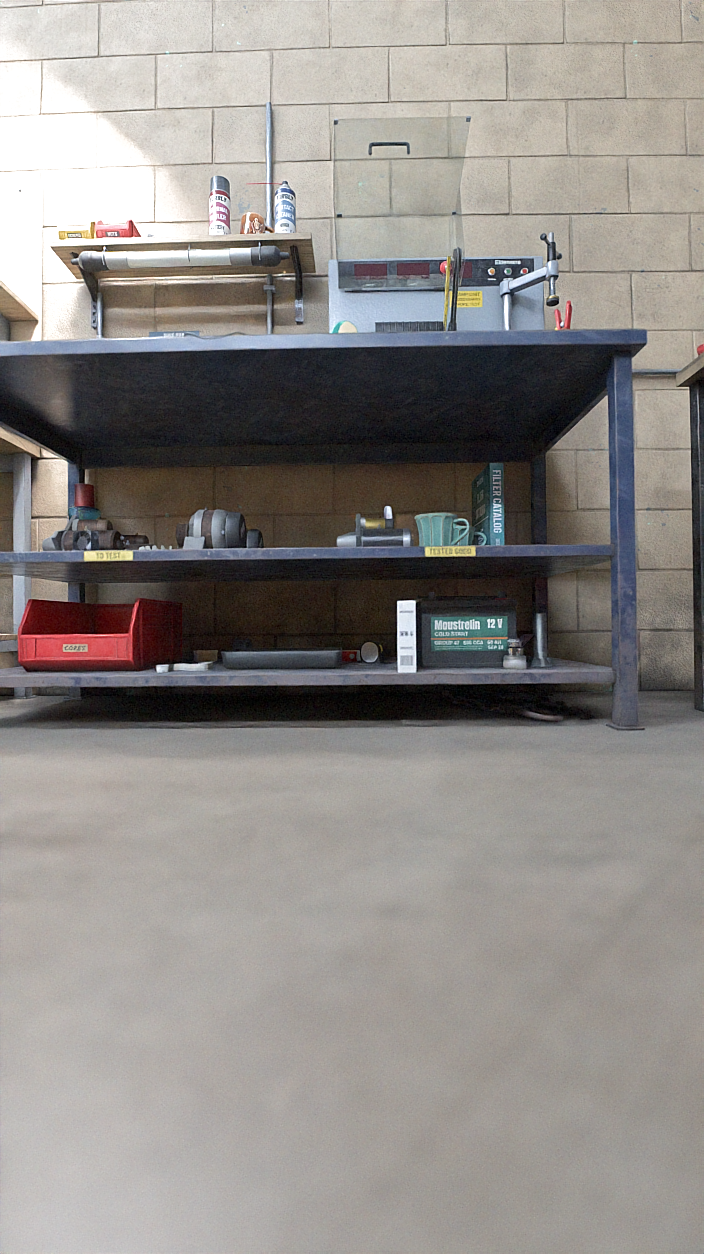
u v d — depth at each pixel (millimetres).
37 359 1262
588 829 646
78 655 1373
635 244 1938
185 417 1632
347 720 1411
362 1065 301
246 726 1339
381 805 743
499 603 1436
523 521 1939
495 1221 219
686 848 586
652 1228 214
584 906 469
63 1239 212
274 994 361
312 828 660
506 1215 221
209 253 1751
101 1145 253
